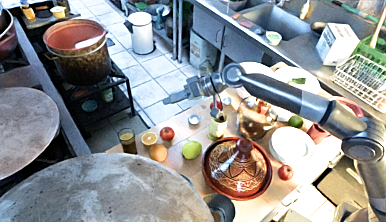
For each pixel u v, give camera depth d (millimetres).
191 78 776
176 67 2953
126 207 541
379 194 749
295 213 1574
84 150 1169
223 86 740
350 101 1344
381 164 682
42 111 1218
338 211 1099
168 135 1133
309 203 1933
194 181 1044
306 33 1911
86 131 2266
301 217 1559
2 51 1471
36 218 498
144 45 2984
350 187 1724
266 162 1077
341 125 658
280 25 2241
